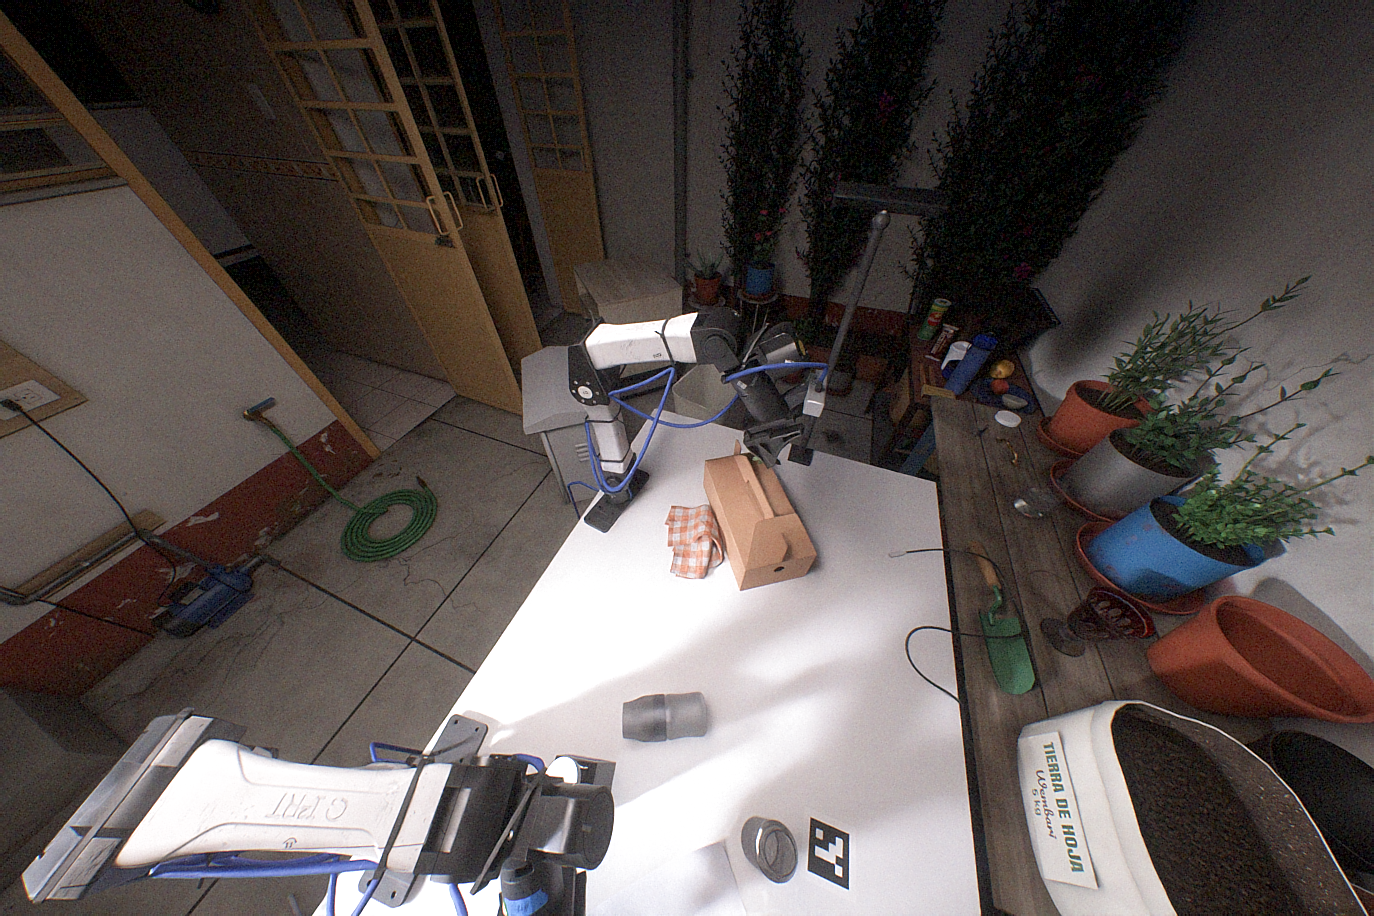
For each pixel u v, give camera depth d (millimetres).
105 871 235
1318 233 784
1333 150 797
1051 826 515
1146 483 830
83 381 1179
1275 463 751
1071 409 1025
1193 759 517
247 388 1537
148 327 1268
